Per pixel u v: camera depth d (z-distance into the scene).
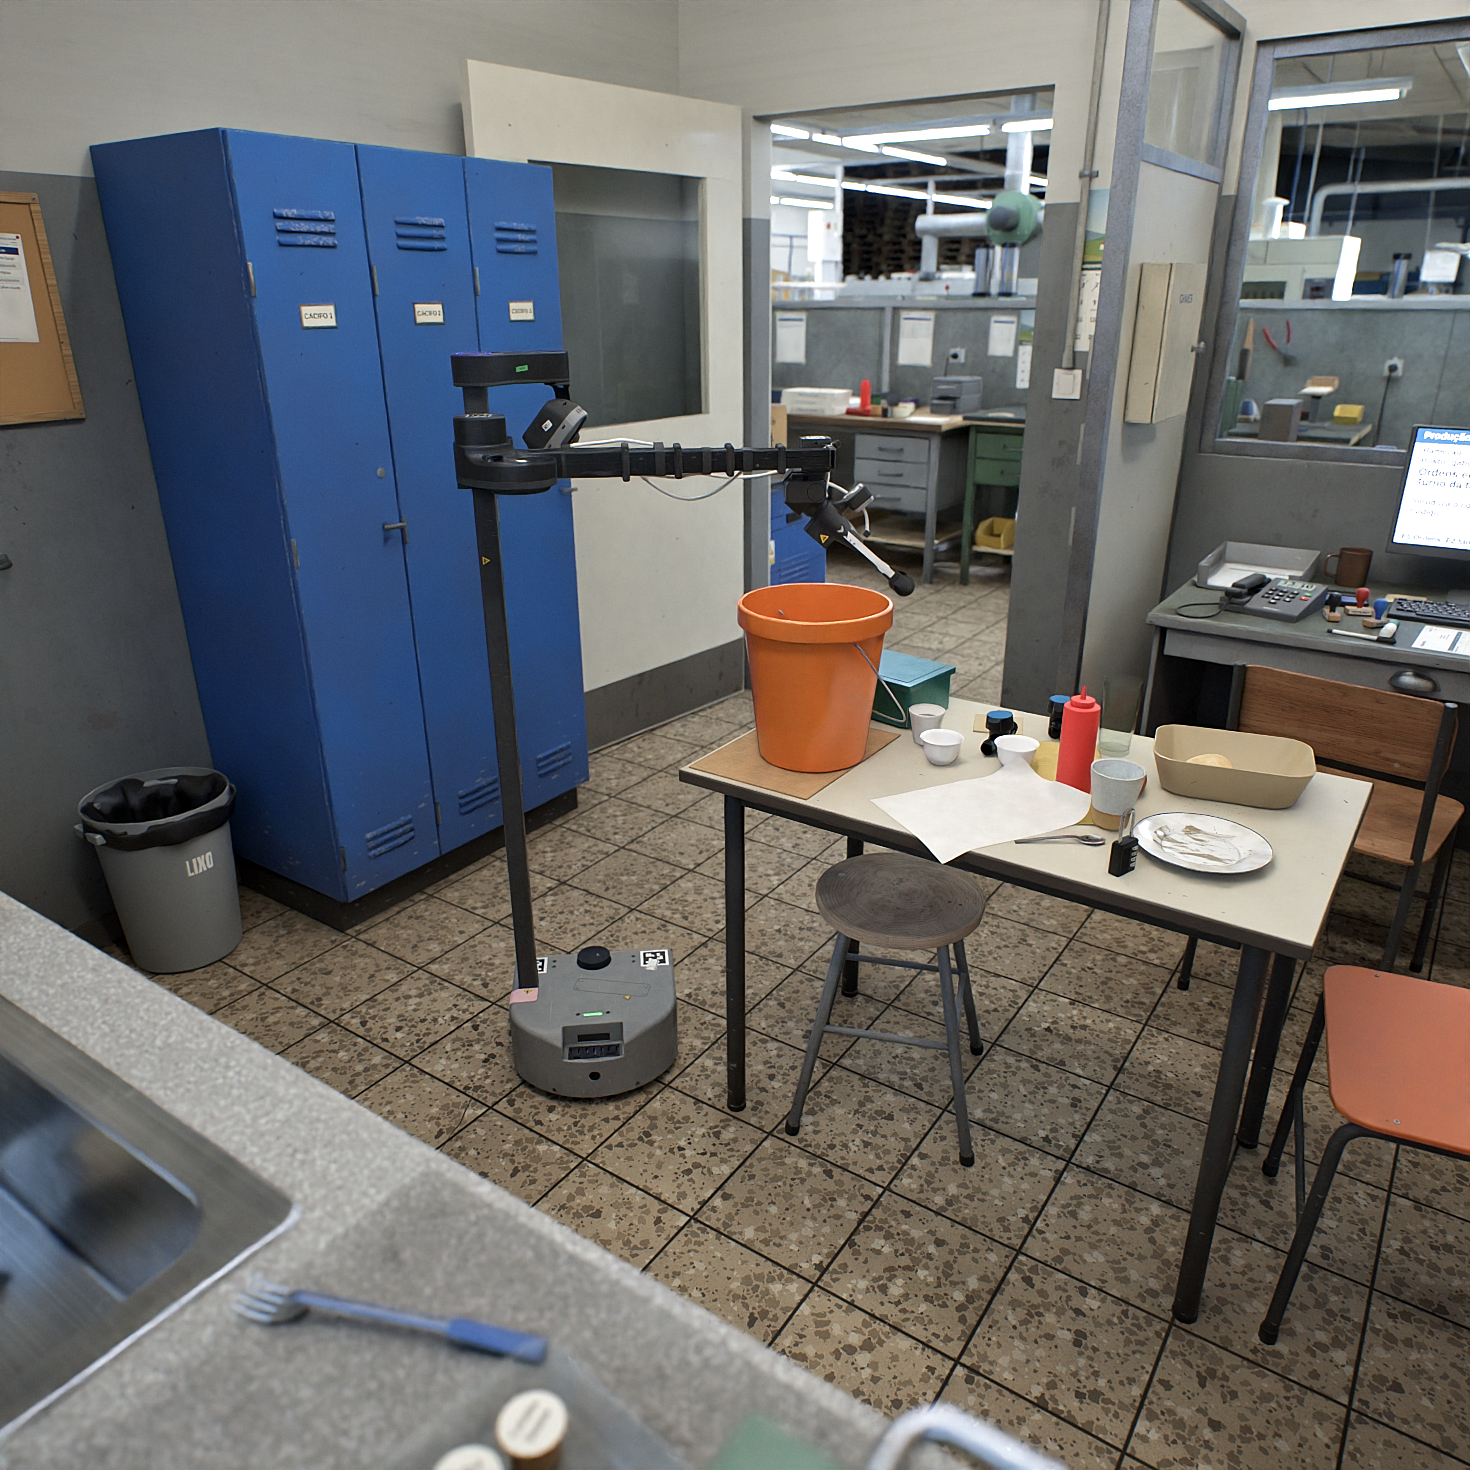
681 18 3.753
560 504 3.056
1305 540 3.171
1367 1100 1.543
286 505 2.368
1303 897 1.493
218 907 2.639
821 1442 0.615
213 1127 0.850
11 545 2.406
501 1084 2.263
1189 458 3.278
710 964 2.662
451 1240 0.747
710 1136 2.120
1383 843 2.256
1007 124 8.065
